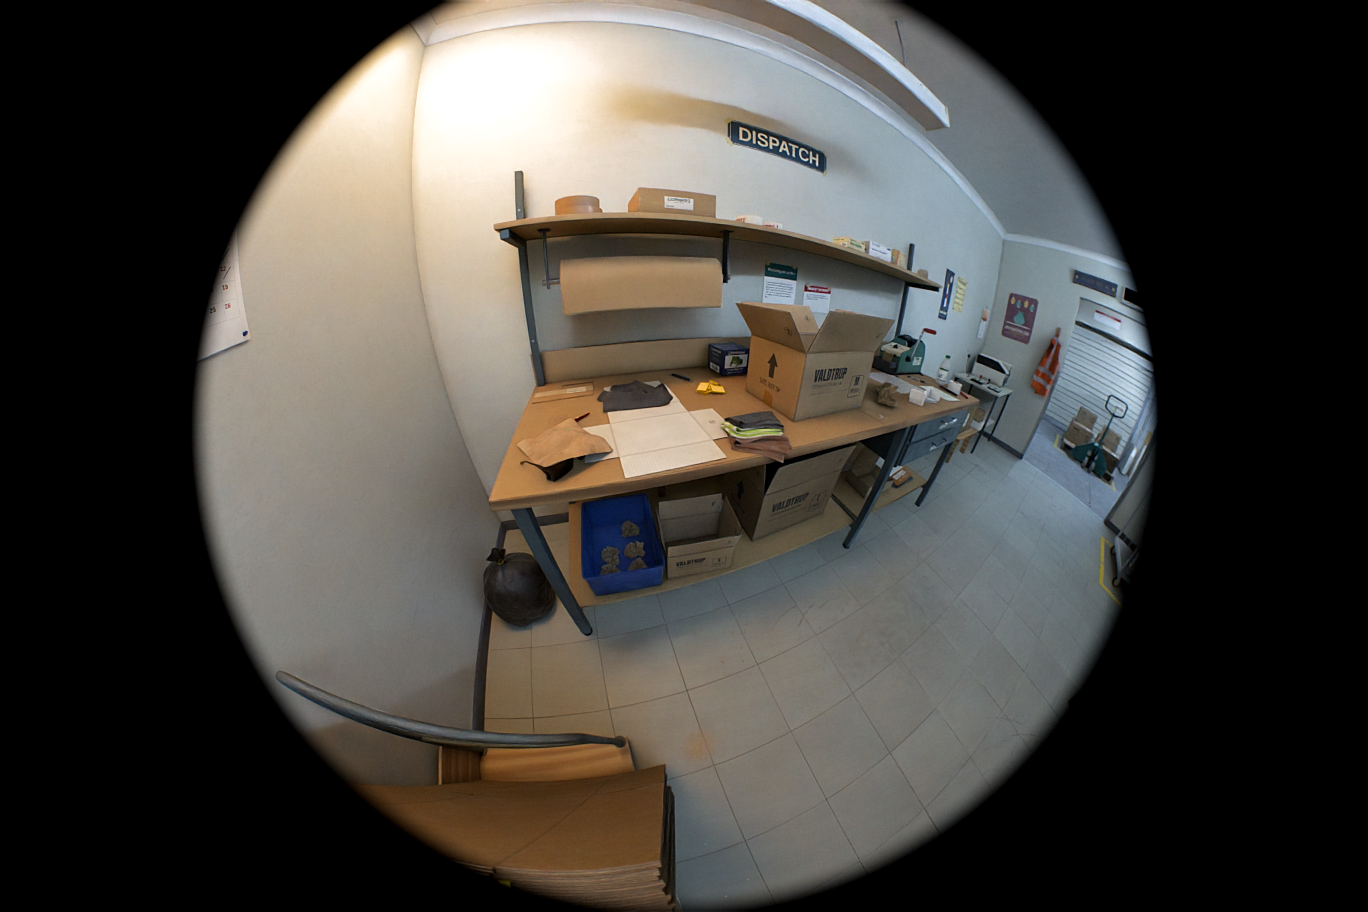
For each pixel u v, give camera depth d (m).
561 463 0.579
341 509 0.385
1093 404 1.799
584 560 0.962
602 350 1.150
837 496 1.463
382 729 0.203
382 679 0.311
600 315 1.102
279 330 0.212
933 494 1.650
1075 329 1.968
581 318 1.084
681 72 0.624
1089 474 1.378
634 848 0.094
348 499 0.416
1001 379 1.910
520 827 0.121
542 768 0.460
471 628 0.814
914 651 0.770
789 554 1.361
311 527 0.282
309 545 0.264
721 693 0.785
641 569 0.926
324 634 0.218
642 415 0.853
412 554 0.626
